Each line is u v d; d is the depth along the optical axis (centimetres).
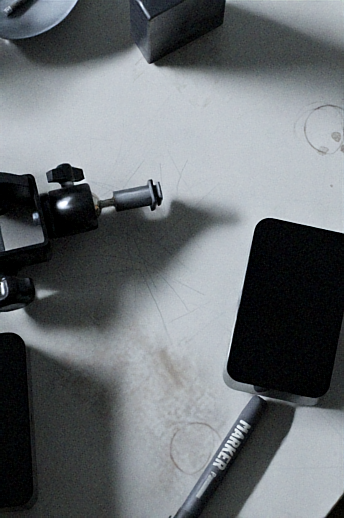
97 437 108.5
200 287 111.1
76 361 109.6
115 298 110.7
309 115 114.2
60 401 109.0
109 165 112.9
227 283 111.2
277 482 108.1
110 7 115.7
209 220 112.2
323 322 107.0
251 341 106.6
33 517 107.1
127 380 109.4
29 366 108.0
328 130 113.9
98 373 109.5
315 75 114.9
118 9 115.7
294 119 114.1
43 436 108.4
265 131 113.8
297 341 106.7
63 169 109.5
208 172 113.0
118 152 113.2
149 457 108.2
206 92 114.4
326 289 107.6
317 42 115.5
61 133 113.4
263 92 114.5
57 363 109.6
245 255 111.7
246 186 112.8
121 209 109.7
